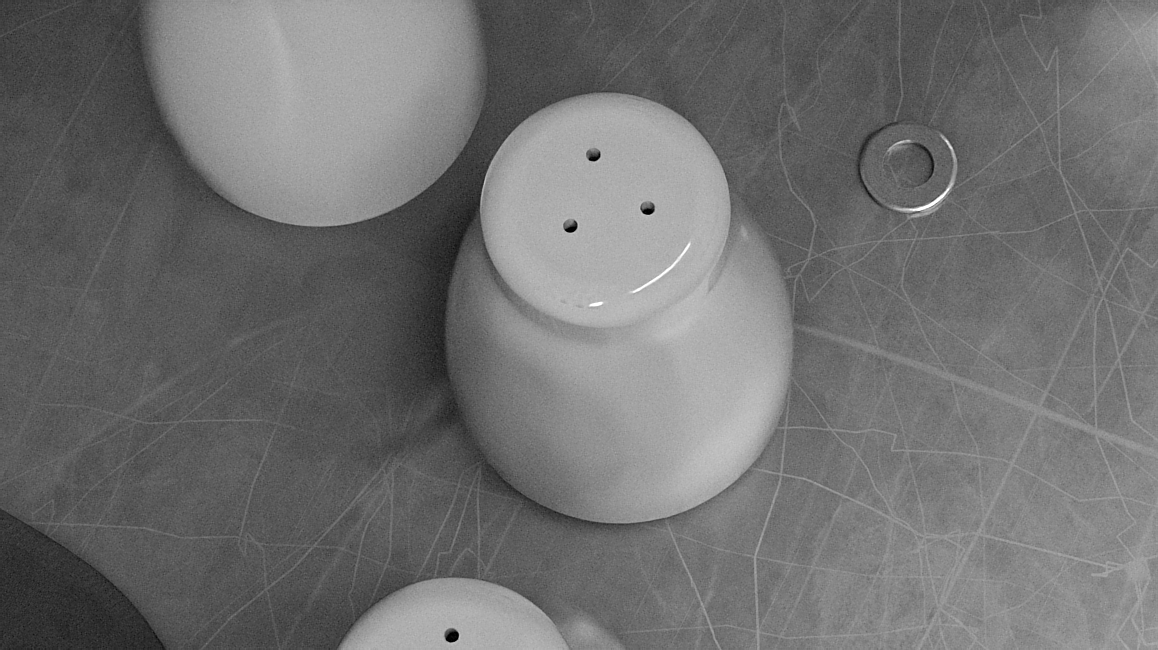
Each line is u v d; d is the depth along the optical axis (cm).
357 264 48.2
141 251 48.3
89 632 46.0
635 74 49.0
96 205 48.7
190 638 46.7
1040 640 46.3
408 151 45.9
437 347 47.8
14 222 48.6
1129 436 47.1
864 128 48.6
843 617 46.5
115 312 48.2
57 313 48.2
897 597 46.5
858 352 47.6
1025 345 47.6
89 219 48.6
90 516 47.3
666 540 46.9
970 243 48.0
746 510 47.0
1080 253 47.9
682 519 47.0
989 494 46.9
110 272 48.4
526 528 47.0
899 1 49.2
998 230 48.1
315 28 41.9
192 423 47.6
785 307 43.9
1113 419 47.2
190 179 48.7
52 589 45.9
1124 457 47.0
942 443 47.2
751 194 48.4
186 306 48.2
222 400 47.7
